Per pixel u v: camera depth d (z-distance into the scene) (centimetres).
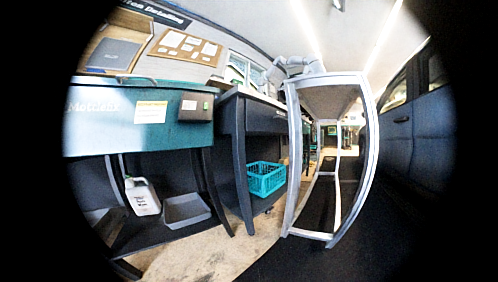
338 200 44.5
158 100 15.2
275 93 174.1
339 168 134.8
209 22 39.2
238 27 63.8
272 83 167.7
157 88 13.6
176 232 14.1
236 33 77.1
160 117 17.0
